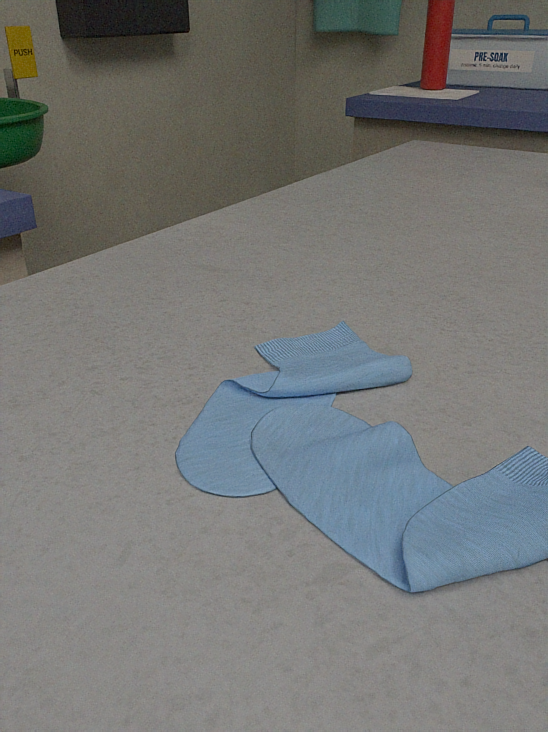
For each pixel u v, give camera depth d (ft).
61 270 2.271
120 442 1.388
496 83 5.553
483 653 0.942
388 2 6.343
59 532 1.154
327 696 0.884
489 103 4.771
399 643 0.956
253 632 0.972
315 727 0.847
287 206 2.980
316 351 1.730
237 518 1.184
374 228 2.692
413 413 1.485
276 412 1.448
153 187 5.965
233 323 1.900
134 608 1.010
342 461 1.267
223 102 6.490
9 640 0.962
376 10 6.409
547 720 0.858
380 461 1.274
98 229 5.544
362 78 7.036
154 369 1.662
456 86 5.695
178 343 1.789
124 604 1.017
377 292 2.102
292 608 1.010
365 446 1.283
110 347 1.768
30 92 4.718
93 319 1.923
